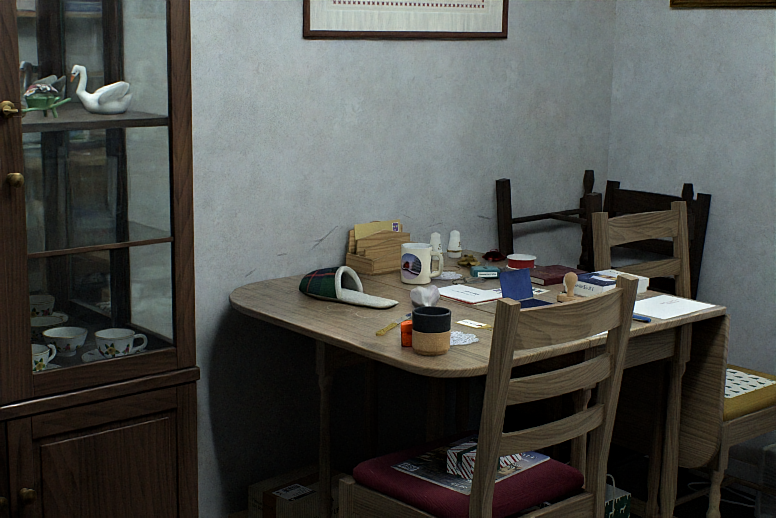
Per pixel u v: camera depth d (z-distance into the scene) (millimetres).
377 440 3264
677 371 2855
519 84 3585
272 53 2992
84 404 2412
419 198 3395
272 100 3015
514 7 3520
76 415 2401
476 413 3694
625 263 3905
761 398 3064
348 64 3154
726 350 2862
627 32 3792
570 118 3759
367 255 3137
